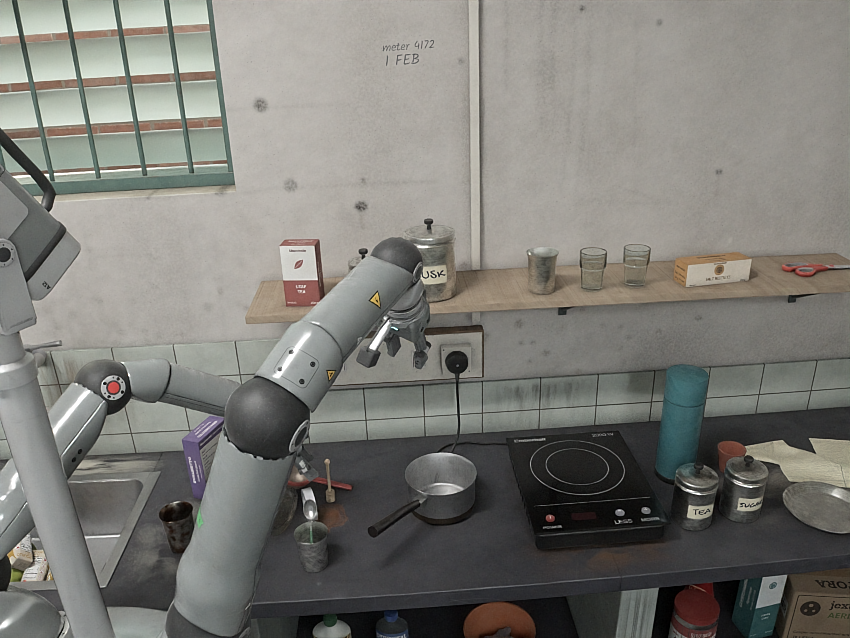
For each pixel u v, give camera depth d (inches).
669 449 61.91
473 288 61.01
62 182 62.74
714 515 58.93
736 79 60.33
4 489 39.29
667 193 64.01
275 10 55.64
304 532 55.02
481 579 53.11
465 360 65.13
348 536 58.07
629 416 72.72
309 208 62.23
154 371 46.16
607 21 57.75
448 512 58.31
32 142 62.88
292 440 29.43
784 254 67.25
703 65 59.68
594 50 58.60
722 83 60.39
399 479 65.22
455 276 59.06
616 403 71.97
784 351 71.56
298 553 56.30
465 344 66.08
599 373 70.83
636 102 60.56
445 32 57.24
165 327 65.68
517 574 53.47
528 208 63.66
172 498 63.29
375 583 53.03
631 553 55.12
